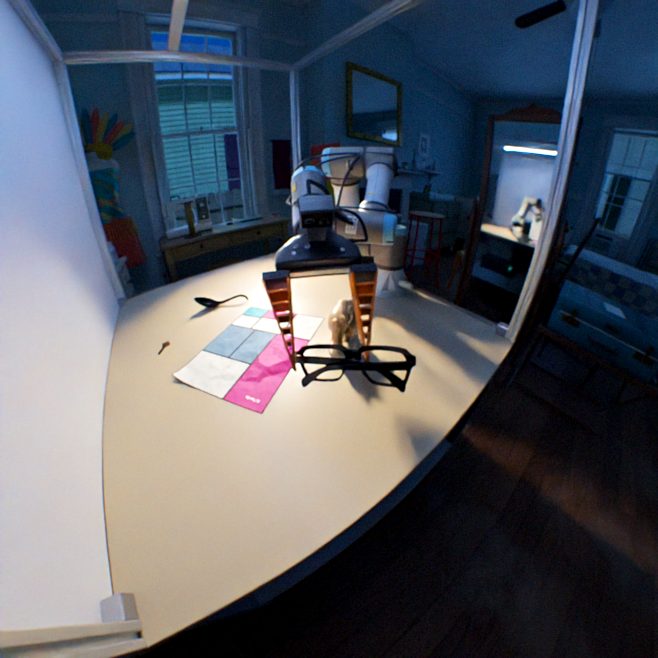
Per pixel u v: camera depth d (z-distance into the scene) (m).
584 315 0.748
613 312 0.695
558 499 0.662
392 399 0.402
